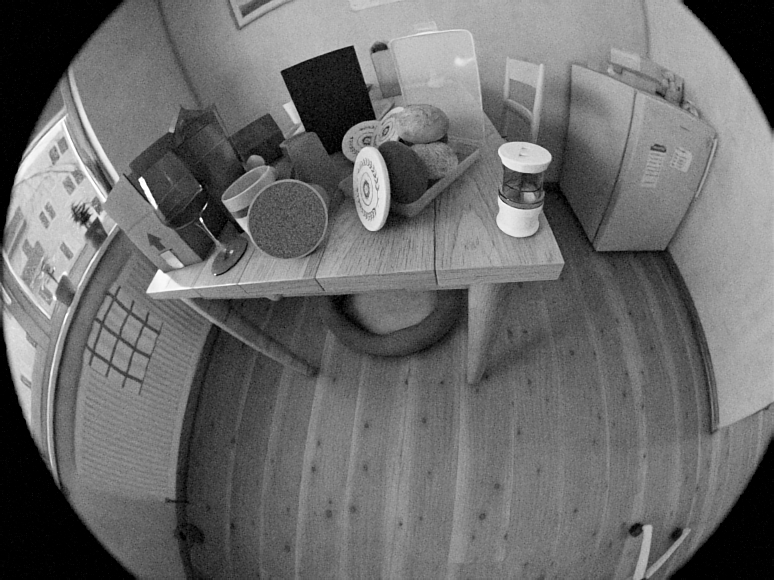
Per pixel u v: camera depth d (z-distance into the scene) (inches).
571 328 34.02
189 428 34.44
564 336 33.64
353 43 30.84
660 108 14.02
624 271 36.67
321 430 33.02
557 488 20.98
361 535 22.04
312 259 11.50
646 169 22.64
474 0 21.22
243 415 36.06
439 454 28.27
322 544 21.09
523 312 37.79
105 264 21.31
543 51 27.11
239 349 45.05
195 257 14.08
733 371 11.24
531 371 32.09
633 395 24.50
